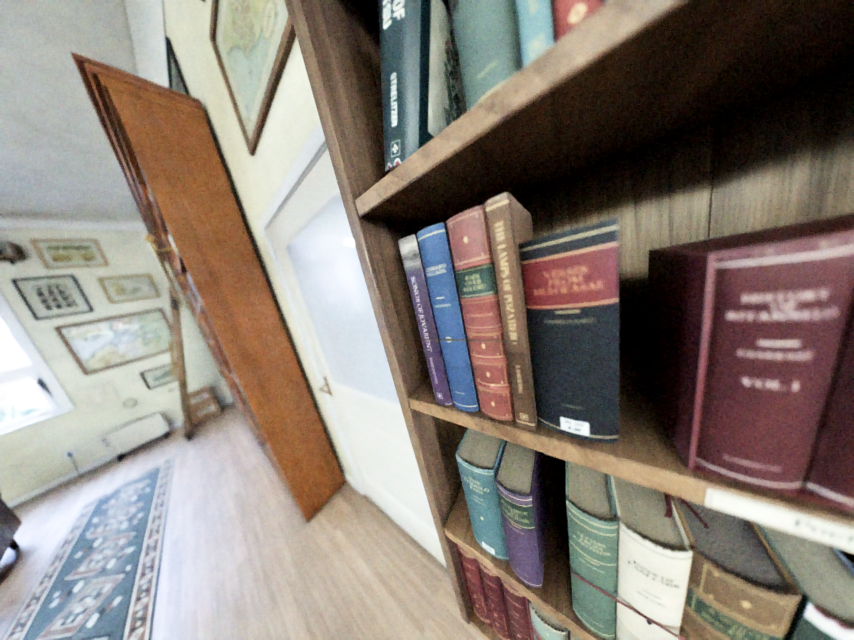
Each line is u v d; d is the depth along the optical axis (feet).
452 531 1.169
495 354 0.656
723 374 0.371
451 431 1.339
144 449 9.301
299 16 0.674
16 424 7.580
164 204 3.091
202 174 3.447
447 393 0.854
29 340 7.705
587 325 0.486
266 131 2.548
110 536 5.202
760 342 0.330
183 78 3.821
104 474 8.046
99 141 5.686
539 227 1.084
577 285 0.473
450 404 0.866
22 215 7.525
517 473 0.867
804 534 0.346
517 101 0.413
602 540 0.618
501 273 0.556
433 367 0.840
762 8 0.301
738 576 0.452
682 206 0.778
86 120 5.079
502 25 0.420
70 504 6.743
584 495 0.683
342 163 0.771
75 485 7.742
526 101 0.405
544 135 0.535
